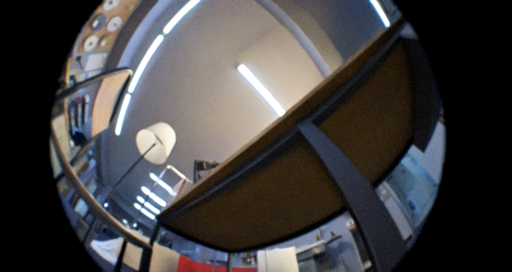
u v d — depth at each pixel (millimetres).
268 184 451
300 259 1316
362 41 1260
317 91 303
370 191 98
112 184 3160
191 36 1400
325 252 1284
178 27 1300
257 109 1934
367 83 277
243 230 645
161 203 3219
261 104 1899
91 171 1993
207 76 1700
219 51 1539
